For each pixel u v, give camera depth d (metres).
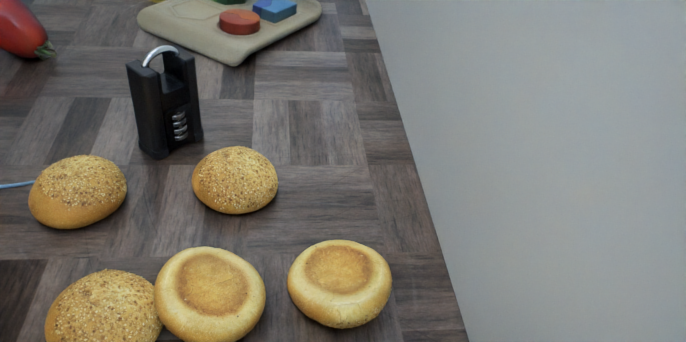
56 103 0.592
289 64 0.692
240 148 0.504
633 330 0.222
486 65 0.374
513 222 0.332
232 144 0.562
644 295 0.215
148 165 0.528
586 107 0.255
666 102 0.203
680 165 0.196
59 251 0.442
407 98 0.592
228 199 0.471
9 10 0.625
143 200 0.492
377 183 0.534
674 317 0.199
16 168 0.511
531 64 0.309
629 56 0.224
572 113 0.267
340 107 0.628
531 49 0.309
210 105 0.611
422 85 0.533
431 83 0.503
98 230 0.462
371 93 0.656
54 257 0.437
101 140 0.551
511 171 0.335
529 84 0.311
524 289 0.318
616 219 0.233
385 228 0.489
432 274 0.453
